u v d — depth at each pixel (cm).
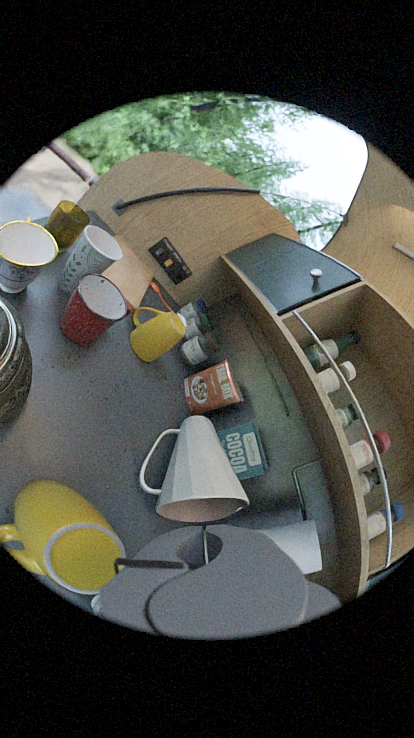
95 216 27.7
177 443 25.6
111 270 27.9
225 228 44.3
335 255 44.5
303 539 10.8
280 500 26.8
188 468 18.1
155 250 46.3
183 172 24.6
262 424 38.7
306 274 28.5
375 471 14.1
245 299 54.4
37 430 9.3
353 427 26.3
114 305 21.3
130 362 28.3
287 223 42.3
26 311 10.7
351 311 27.4
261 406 41.2
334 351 27.5
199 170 24.6
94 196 22.8
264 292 32.1
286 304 27.6
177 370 44.8
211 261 55.4
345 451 12.7
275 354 45.4
